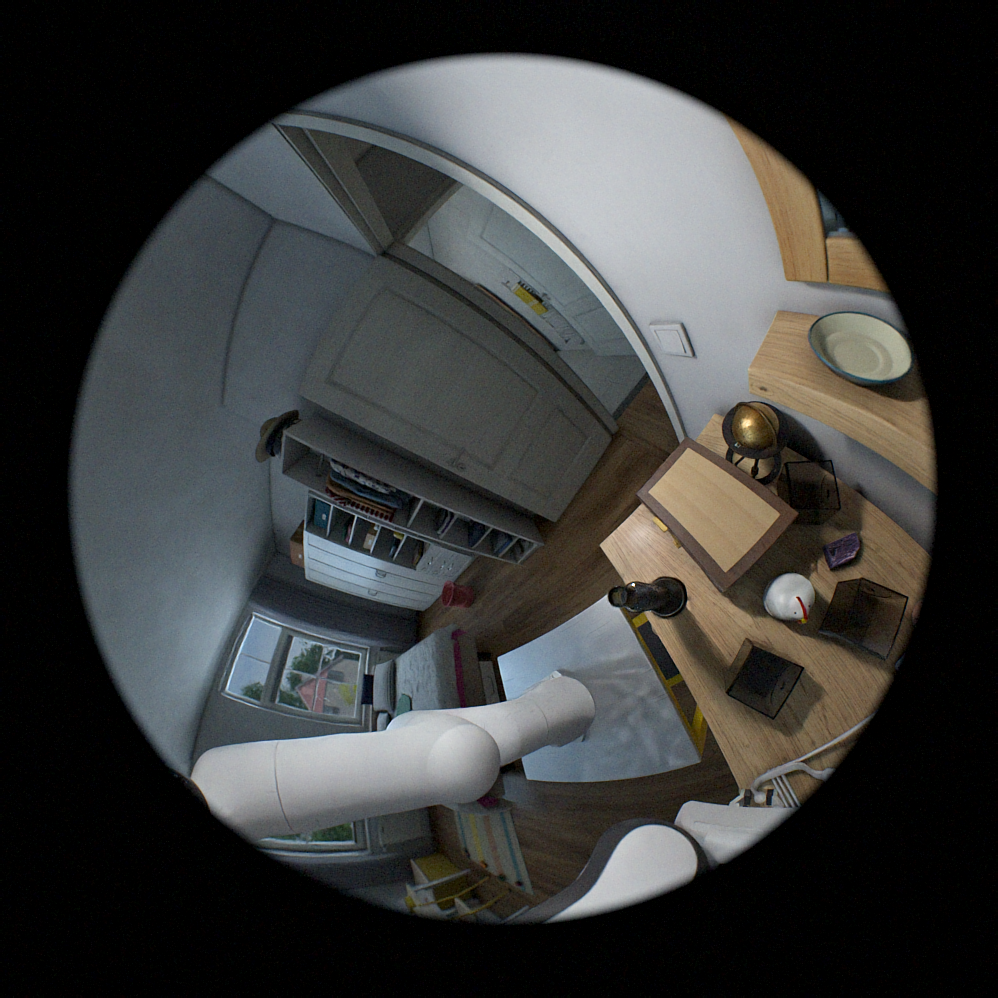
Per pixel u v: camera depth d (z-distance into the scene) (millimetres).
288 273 465
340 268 587
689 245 92
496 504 1756
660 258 139
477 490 1698
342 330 693
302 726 908
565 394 1257
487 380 1074
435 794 67
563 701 271
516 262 1293
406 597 2727
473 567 2524
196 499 618
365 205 253
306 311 658
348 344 746
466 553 2389
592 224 150
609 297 281
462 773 88
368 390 883
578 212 139
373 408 929
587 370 2238
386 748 101
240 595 1324
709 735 269
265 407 860
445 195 467
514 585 1805
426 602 2901
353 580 2285
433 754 101
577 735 230
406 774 79
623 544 410
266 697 881
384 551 2254
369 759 83
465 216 950
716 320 157
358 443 1138
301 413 991
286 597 1923
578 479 1601
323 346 688
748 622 150
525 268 1321
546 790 514
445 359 953
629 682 254
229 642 931
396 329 798
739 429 187
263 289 441
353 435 1158
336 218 273
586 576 1280
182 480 458
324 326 757
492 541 1750
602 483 1497
